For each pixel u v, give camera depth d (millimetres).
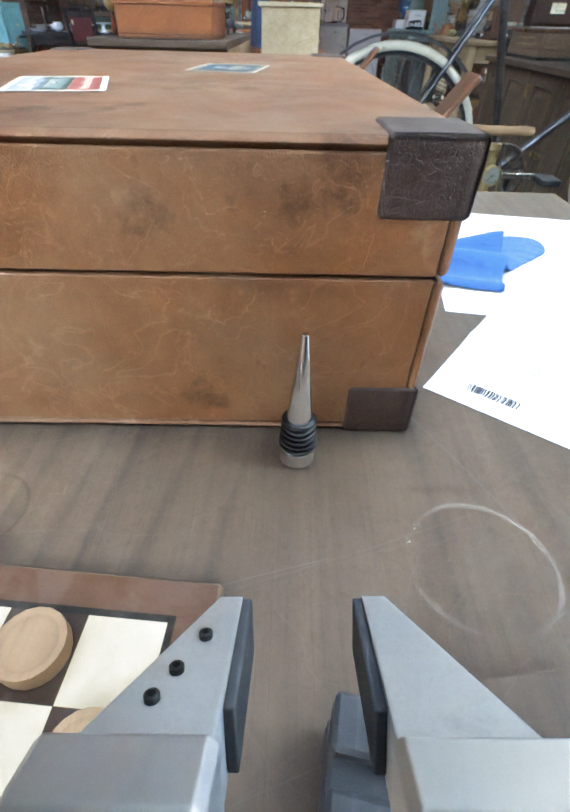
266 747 161
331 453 272
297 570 214
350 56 1602
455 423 294
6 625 171
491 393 318
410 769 56
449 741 59
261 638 190
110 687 164
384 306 231
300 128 190
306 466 262
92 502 241
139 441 276
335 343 246
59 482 250
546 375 336
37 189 194
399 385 265
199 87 291
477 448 278
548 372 338
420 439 282
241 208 200
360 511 240
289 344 246
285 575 212
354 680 179
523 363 347
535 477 261
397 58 6133
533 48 2716
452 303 419
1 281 222
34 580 194
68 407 275
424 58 1598
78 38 6438
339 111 227
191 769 57
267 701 172
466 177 190
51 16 7889
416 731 63
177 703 69
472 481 257
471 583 211
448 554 222
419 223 204
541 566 218
